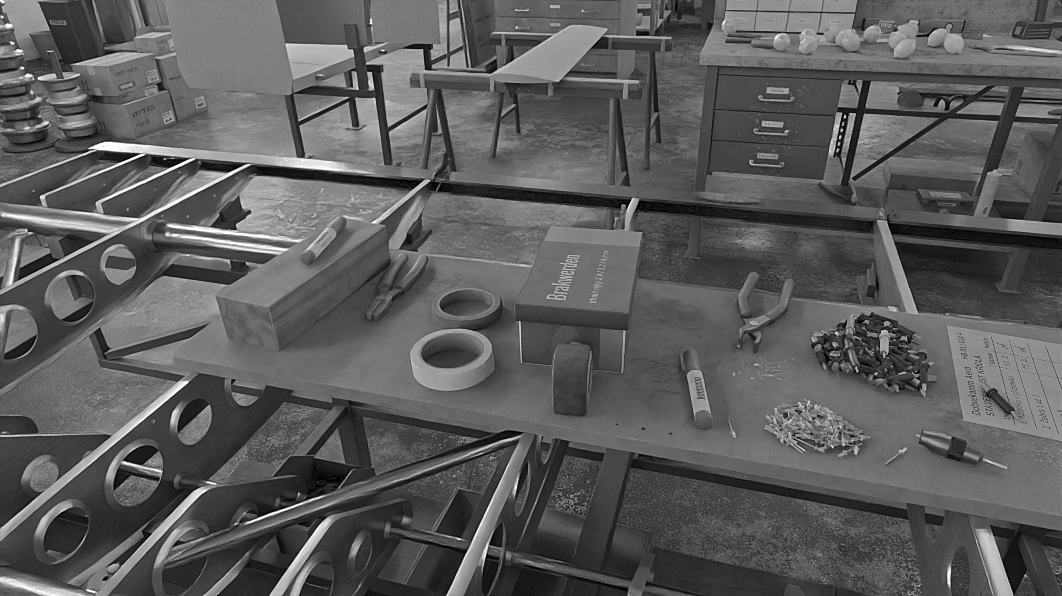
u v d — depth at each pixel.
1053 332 0.915
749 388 0.824
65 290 2.956
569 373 0.759
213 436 0.970
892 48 2.632
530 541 0.849
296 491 0.913
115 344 2.583
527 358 0.871
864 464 0.711
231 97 5.868
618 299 0.834
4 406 2.273
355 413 1.764
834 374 0.845
